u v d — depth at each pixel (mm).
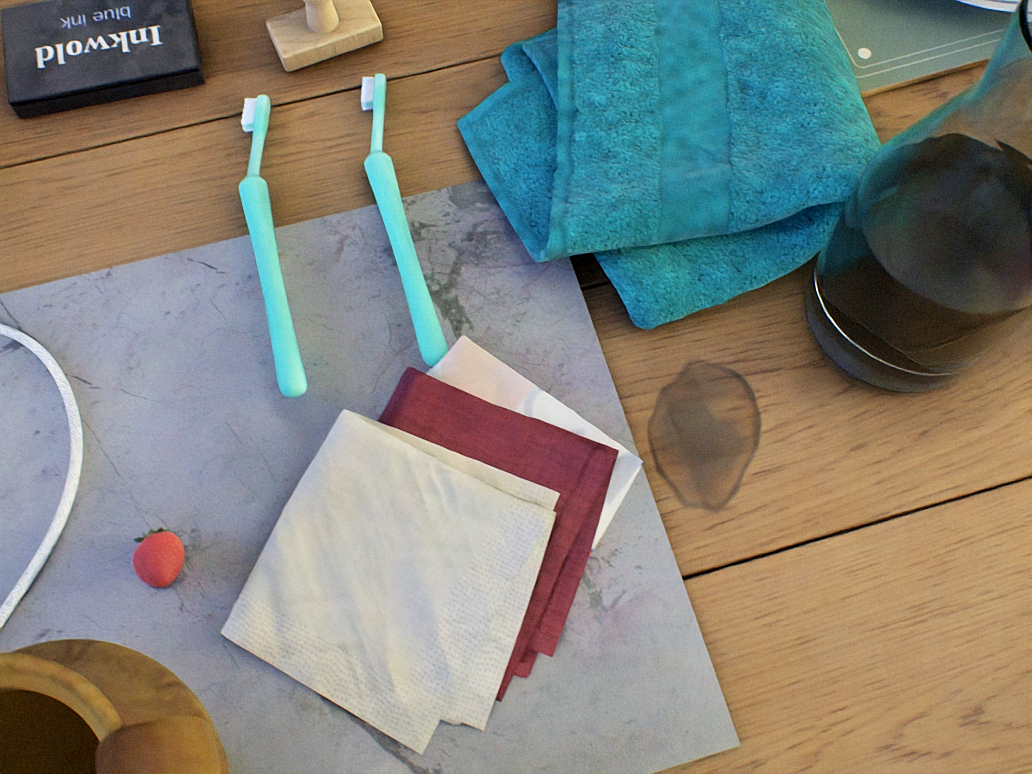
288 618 466
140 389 514
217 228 553
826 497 499
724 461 505
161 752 312
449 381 503
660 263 525
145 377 516
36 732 416
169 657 465
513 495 480
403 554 471
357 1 590
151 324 527
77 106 579
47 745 418
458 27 606
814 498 499
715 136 540
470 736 453
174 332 526
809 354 528
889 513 497
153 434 505
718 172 521
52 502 491
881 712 462
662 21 569
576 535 480
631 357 527
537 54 569
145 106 583
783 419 515
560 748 452
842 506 498
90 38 580
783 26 563
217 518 489
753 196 512
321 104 585
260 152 563
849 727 459
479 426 495
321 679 459
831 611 479
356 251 545
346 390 515
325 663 461
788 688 466
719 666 469
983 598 482
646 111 546
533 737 453
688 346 529
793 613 478
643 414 515
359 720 455
